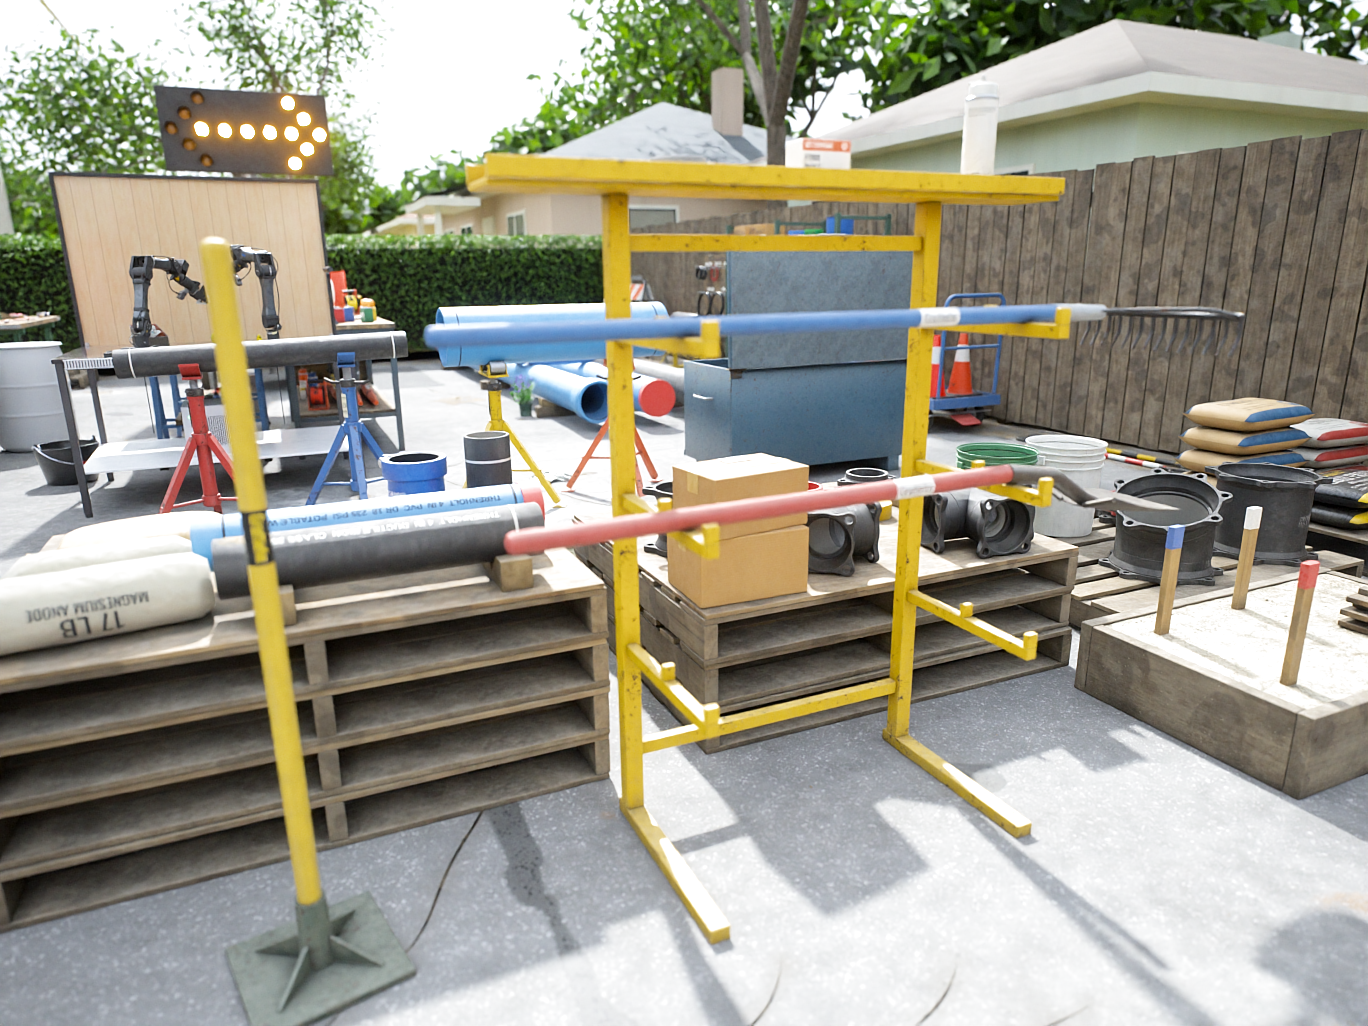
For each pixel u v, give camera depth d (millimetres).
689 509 1490
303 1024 1416
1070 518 3516
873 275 4898
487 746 1995
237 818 1769
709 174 1560
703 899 1658
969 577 2737
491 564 2010
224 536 1888
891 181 1715
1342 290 4531
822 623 2351
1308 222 4638
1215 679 2138
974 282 6869
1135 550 3062
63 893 1716
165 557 1745
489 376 4320
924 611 2425
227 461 3976
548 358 4466
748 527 2135
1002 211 6525
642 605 2477
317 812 1966
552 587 1945
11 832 1698
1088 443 3641
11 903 1653
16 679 1542
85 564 1857
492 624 2096
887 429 5226
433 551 1873
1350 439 4131
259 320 5468
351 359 4091
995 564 2457
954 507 2533
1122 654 2375
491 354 4304
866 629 2322
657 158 1582
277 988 1481
